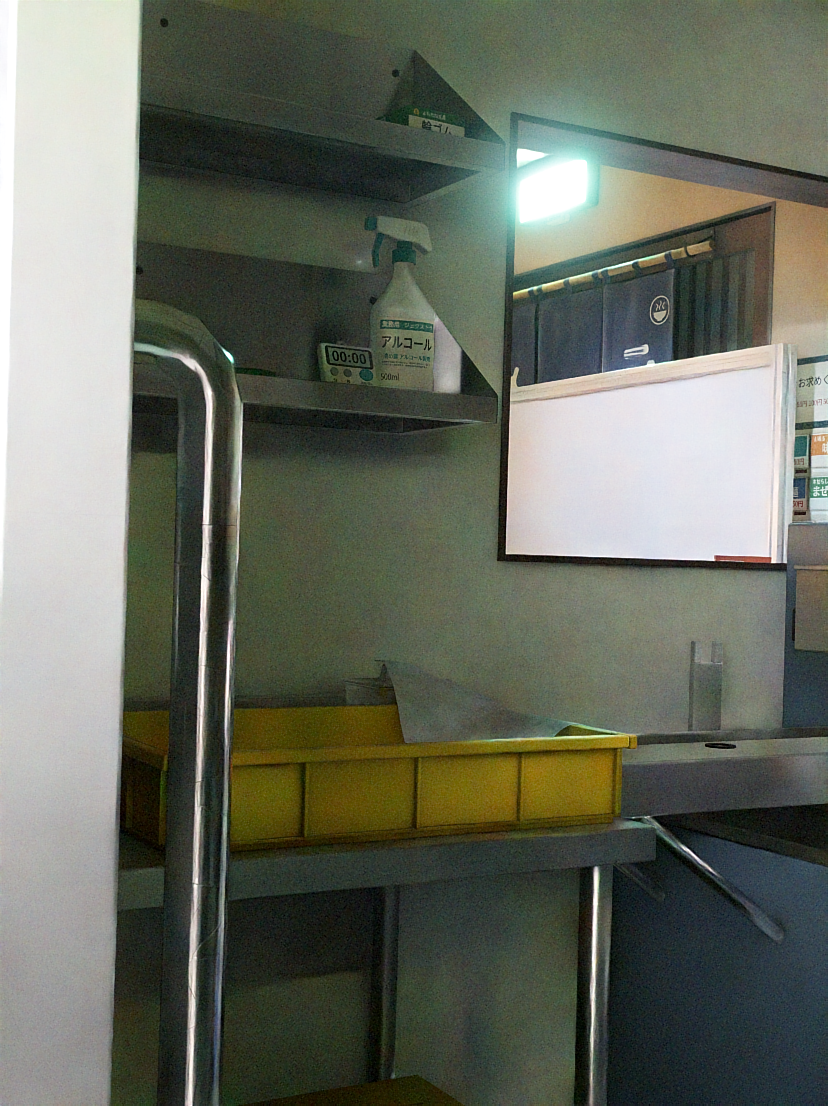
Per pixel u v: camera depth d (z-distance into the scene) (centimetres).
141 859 141.9
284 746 187.8
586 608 237.6
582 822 167.6
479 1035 228.6
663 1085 215.9
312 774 150.1
